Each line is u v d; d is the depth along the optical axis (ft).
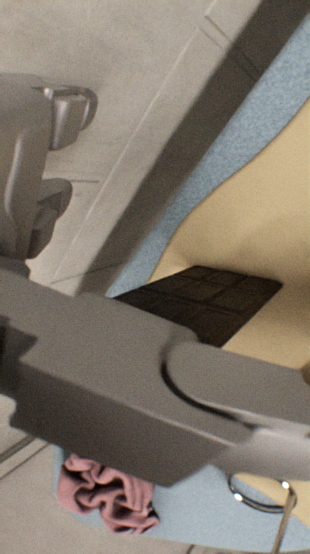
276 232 0.775
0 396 2.469
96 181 1.238
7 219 0.223
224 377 0.181
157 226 0.948
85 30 0.714
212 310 0.577
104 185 1.294
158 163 1.438
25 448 4.963
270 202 0.762
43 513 4.350
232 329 0.522
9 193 0.225
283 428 0.171
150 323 0.201
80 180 1.169
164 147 1.368
